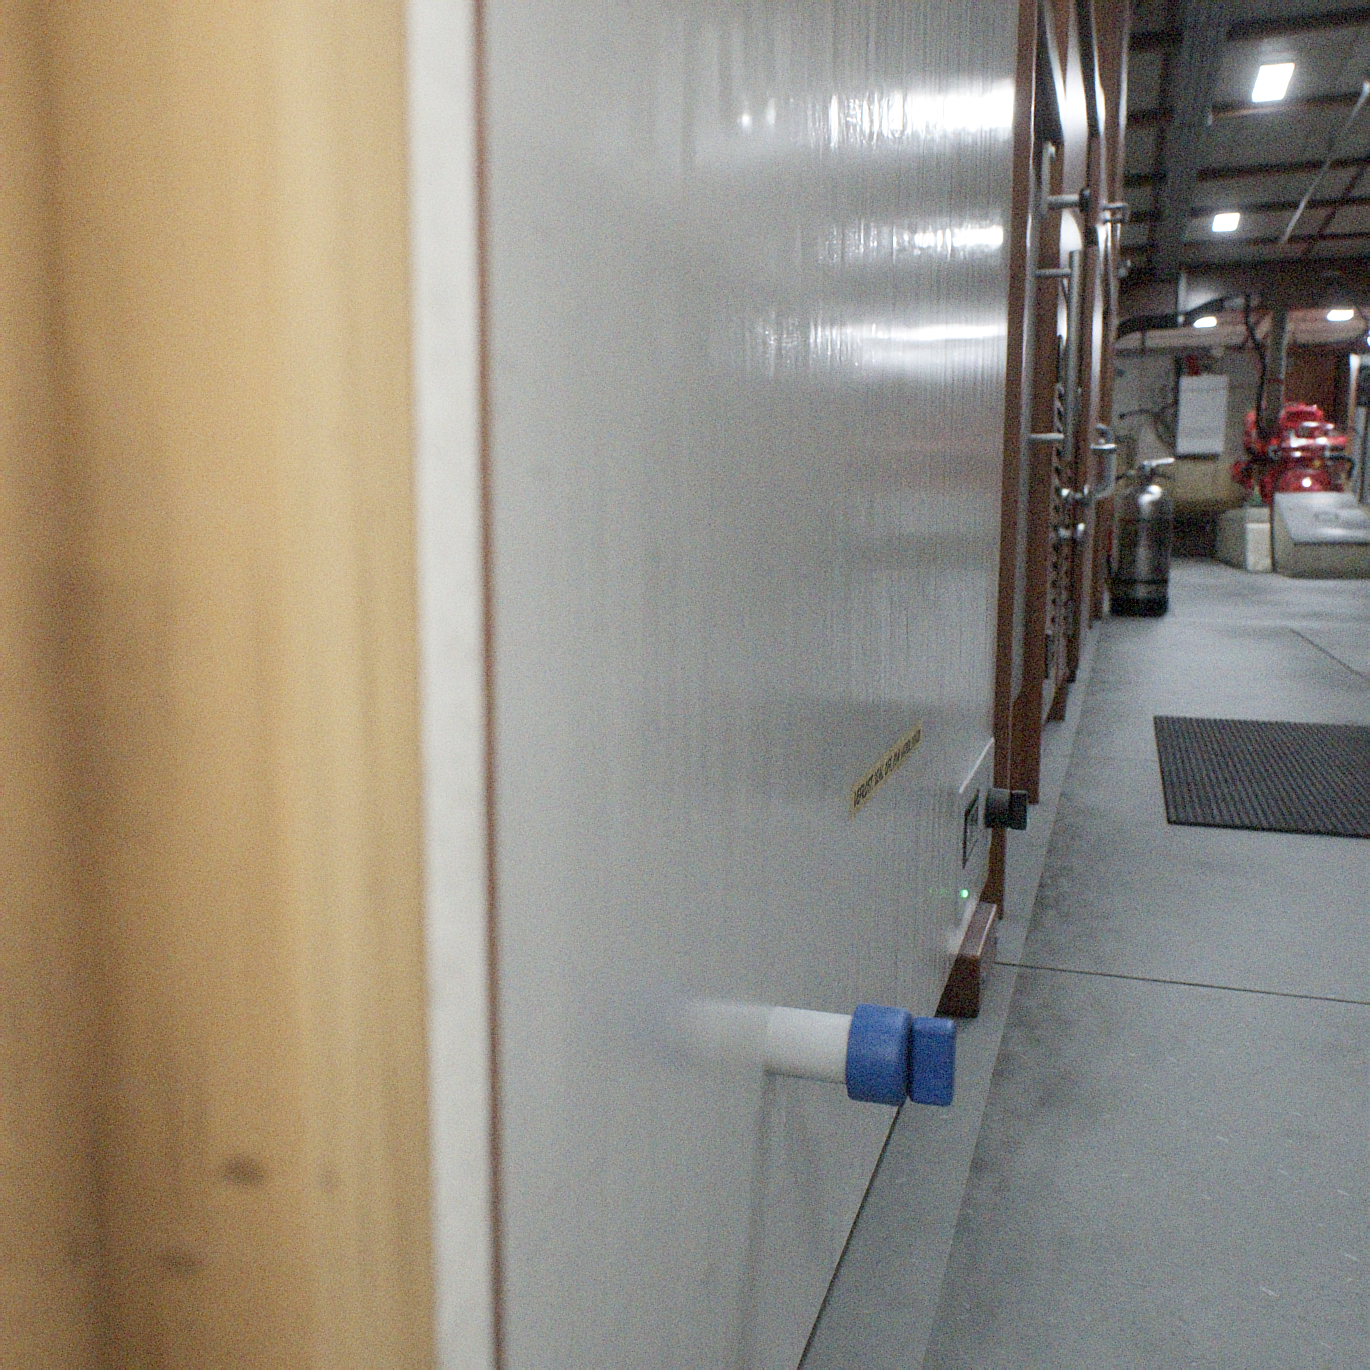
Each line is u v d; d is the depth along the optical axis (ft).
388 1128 0.360
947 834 2.328
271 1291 0.333
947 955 2.411
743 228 0.964
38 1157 0.327
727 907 1.004
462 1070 0.400
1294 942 3.127
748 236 0.977
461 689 0.389
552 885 0.686
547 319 0.650
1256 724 6.392
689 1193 0.943
